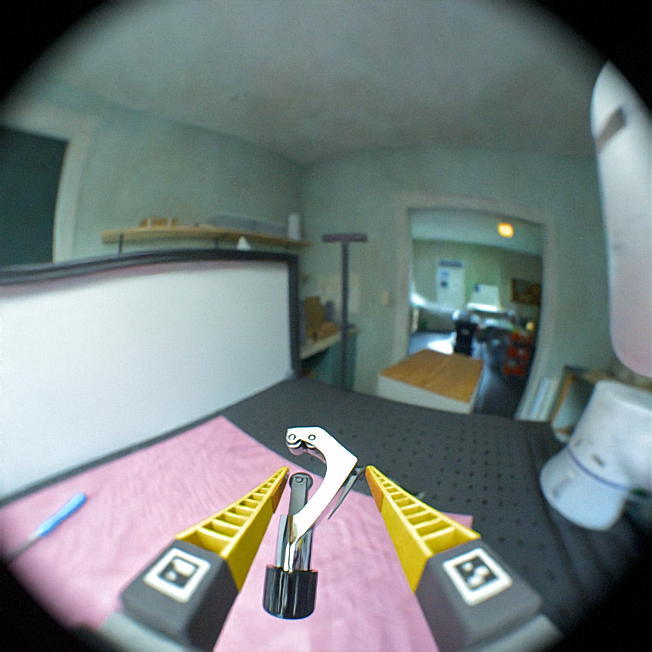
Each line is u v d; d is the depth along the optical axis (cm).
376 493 8.7
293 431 14.6
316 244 212.8
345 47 31.0
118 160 47.9
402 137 119.8
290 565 5.4
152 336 48.7
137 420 42.2
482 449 42.2
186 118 68.0
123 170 54.5
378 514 30.7
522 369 225.9
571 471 11.6
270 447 54.9
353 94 71.0
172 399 55.0
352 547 22.4
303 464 48.8
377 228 174.0
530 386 110.8
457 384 104.5
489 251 449.1
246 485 38.9
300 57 37.8
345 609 9.0
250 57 33.2
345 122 109.8
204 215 124.4
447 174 121.3
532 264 357.4
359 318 202.0
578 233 54.7
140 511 18.6
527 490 19.9
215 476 39.5
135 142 50.8
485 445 43.3
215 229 116.0
